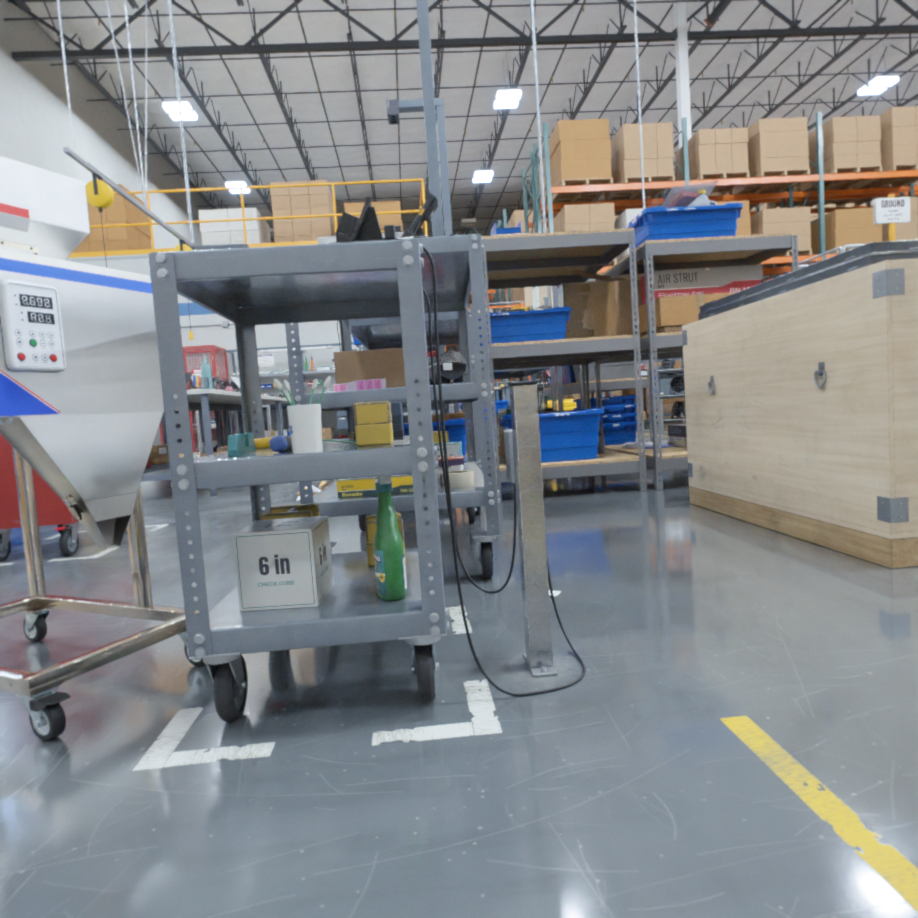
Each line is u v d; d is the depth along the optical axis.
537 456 1.343
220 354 11.479
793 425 2.378
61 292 1.274
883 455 1.933
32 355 1.204
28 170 1.439
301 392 2.014
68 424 1.279
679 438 4.557
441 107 3.534
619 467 3.865
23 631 1.812
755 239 3.815
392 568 1.246
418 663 1.214
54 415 1.256
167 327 1.113
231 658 1.180
